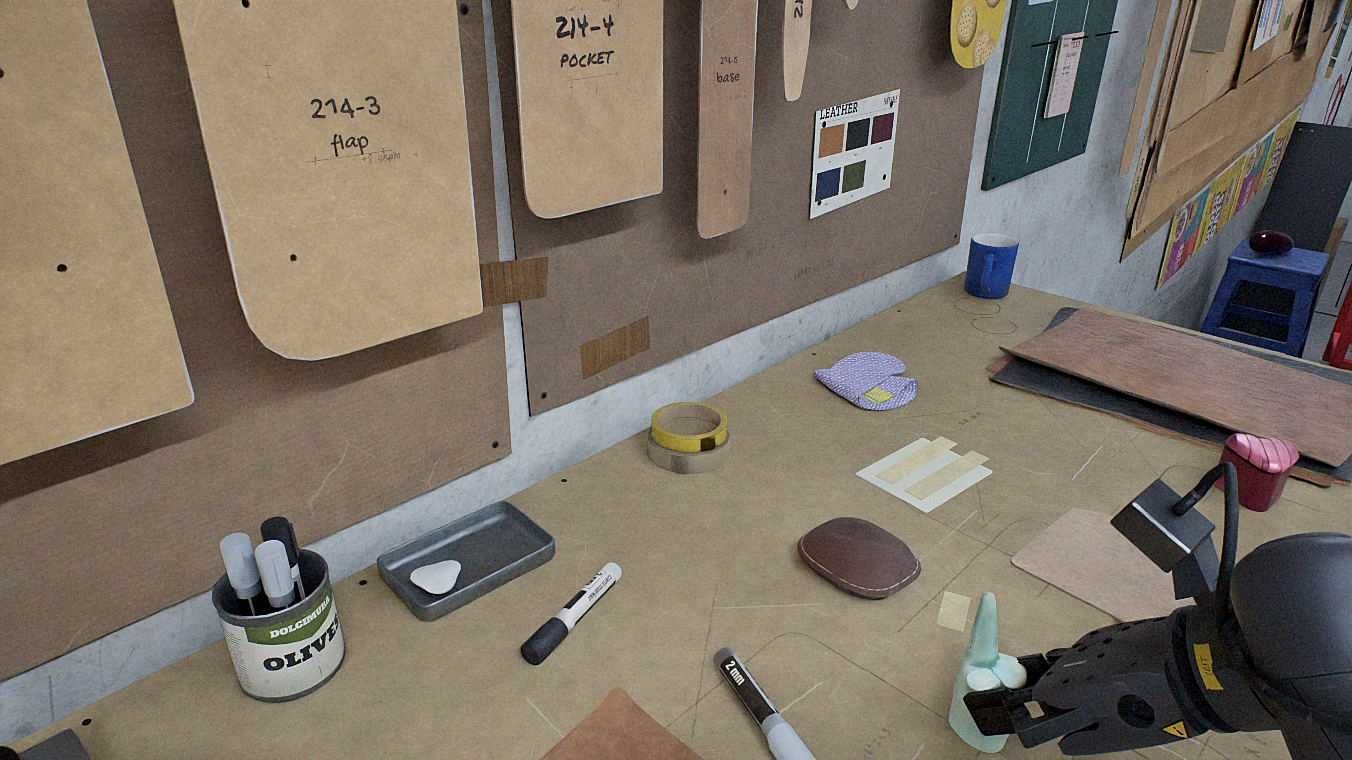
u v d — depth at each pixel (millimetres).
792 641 765
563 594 818
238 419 729
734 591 823
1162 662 515
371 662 740
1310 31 2970
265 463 759
